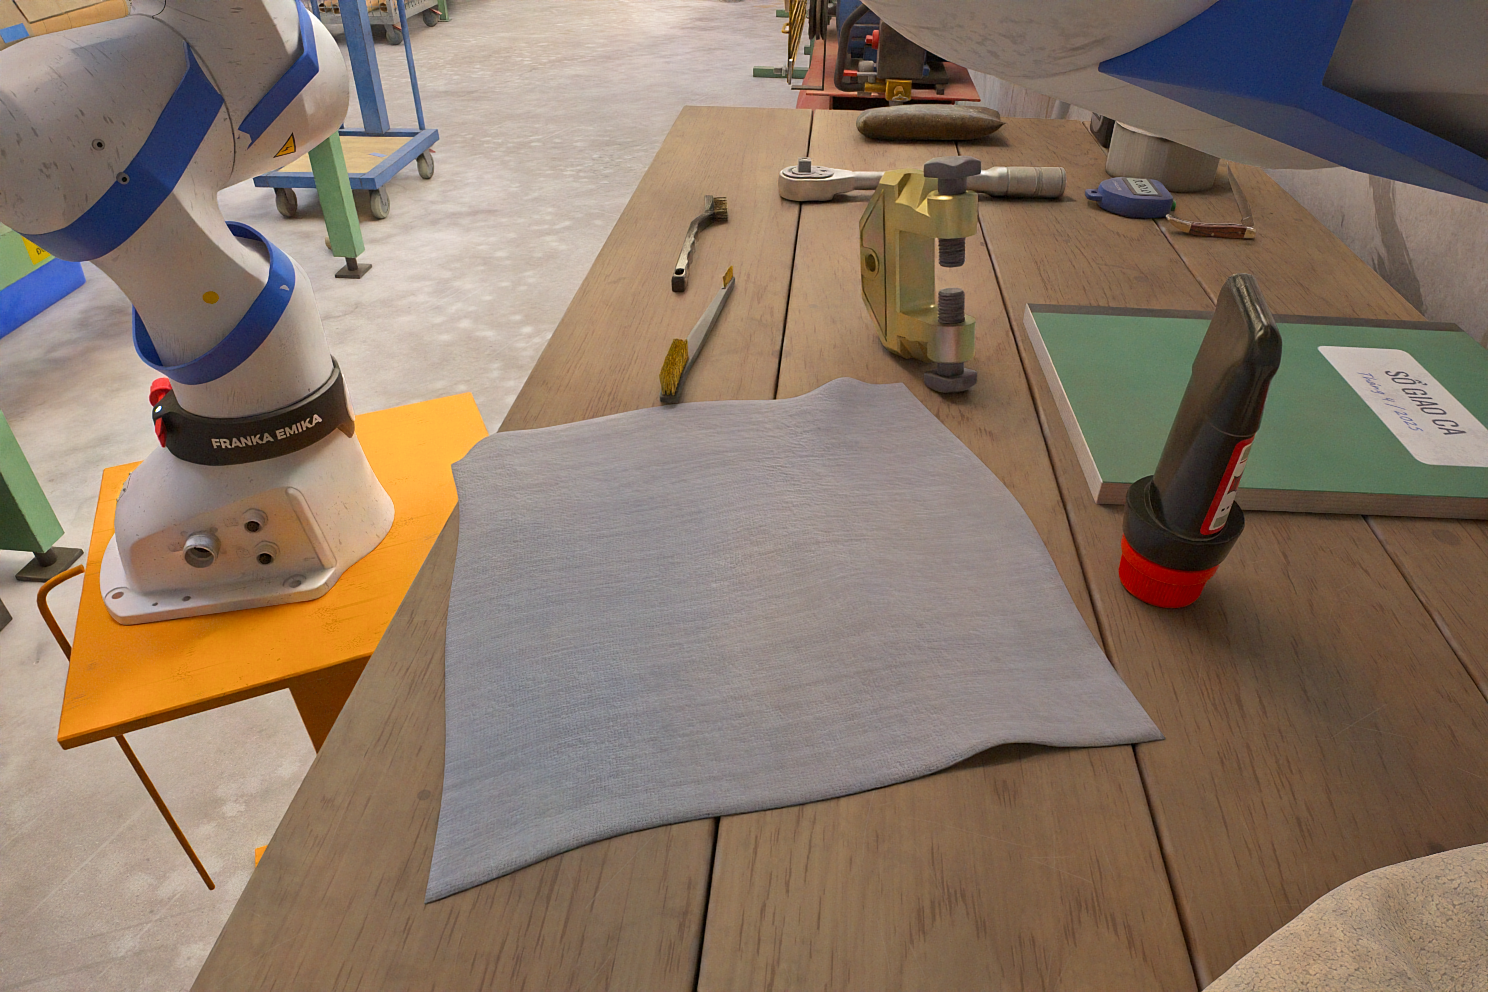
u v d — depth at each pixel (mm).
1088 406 529
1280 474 477
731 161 931
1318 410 528
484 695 373
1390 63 77
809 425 526
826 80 1912
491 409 2182
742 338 623
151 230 537
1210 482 363
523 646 395
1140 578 413
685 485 488
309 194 3393
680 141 986
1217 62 77
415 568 731
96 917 1172
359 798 334
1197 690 378
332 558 713
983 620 409
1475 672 385
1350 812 330
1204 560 391
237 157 572
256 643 664
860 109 1934
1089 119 1681
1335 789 338
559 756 350
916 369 591
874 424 536
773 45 5529
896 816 331
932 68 1908
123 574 707
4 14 1779
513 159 3715
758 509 469
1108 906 303
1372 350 589
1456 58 74
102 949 1138
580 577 431
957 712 366
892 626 402
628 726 362
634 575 432
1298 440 503
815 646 396
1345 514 473
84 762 1368
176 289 575
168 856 1246
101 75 491
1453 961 255
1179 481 376
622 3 6740
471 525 460
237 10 527
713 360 598
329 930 294
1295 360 576
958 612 413
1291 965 261
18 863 1230
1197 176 863
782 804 334
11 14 1794
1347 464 484
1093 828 326
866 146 976
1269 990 259
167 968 1122
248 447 653
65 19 1918
